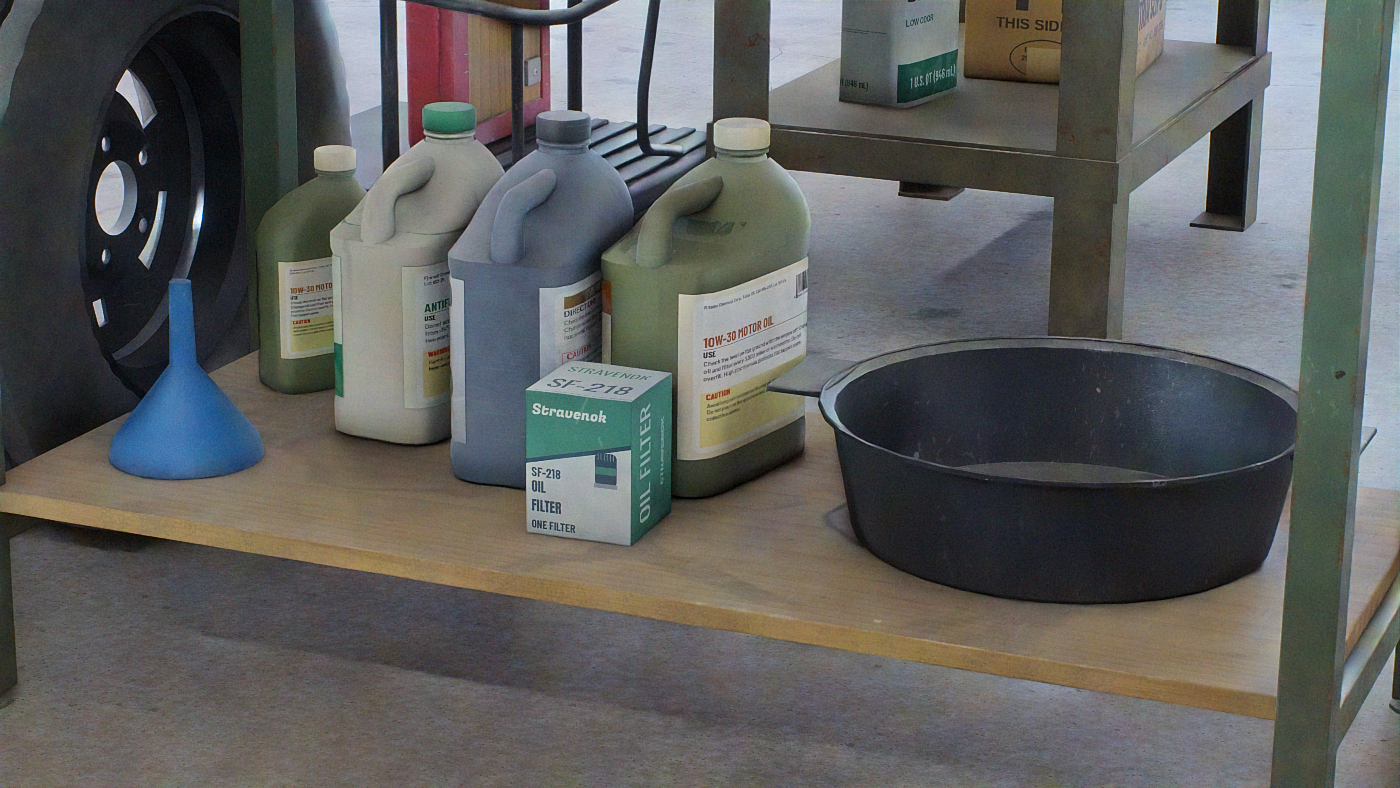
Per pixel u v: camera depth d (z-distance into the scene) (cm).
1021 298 405.6
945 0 400.8
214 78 317.9
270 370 292.3
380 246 271.8
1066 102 370.9
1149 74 421.0
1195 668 228.0
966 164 377.4
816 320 394.1
